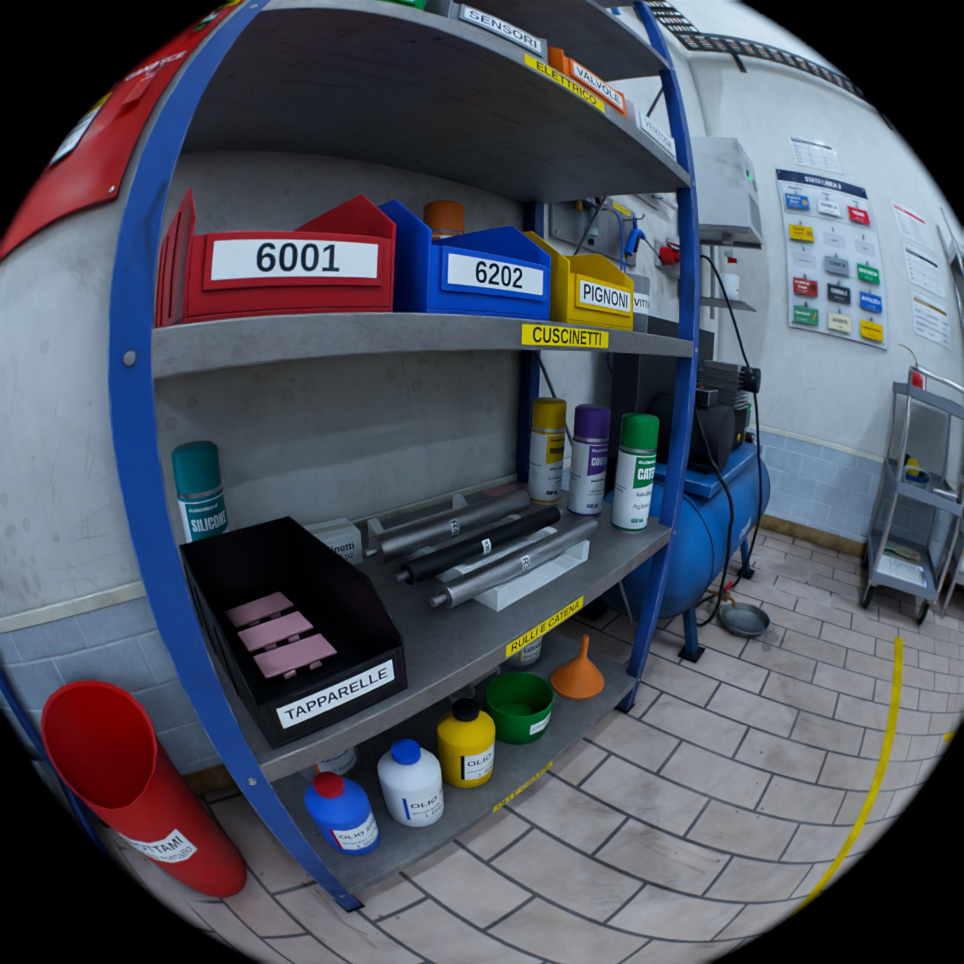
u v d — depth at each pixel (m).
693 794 0.659
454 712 0.606
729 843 0.500
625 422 0.729
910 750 0.415
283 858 0.488
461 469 0.917
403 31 0.225
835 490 1.631
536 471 0.878
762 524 1.937
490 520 0.740
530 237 0.458
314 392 0.656
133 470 0.193
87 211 0.292
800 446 1.737
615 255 1.129
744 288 1.770
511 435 1.001
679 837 0.557
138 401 0.188
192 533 0.479
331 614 0.493
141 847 0.209
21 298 0.242
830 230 1.326
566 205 0.942
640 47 0.460
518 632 0.503
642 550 0.706
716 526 1.001
